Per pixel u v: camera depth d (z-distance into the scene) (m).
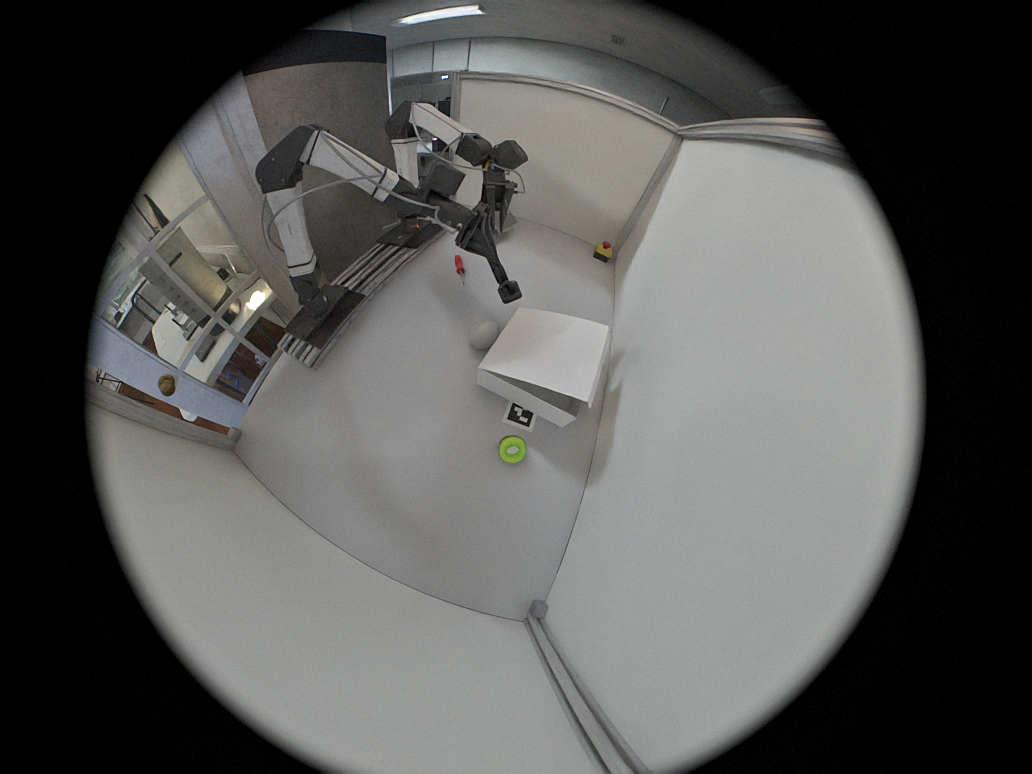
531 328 0.448
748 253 0.151
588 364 0.378
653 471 0.258
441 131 0.288
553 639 0.224
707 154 0.200
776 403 0.109
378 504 0.358
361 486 0.364
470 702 0.094
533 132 0.482
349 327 0.497
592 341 0.404
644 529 0.221
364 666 0.096
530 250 0.740
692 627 0.086
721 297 0.205
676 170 0.349
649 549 0.194
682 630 0.092
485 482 0.411
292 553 0.201
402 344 0.500
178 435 0.149
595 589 0.235
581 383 0.360
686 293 0.293
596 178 0.582
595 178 0.584
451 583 0.321
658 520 0.207
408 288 0.575
